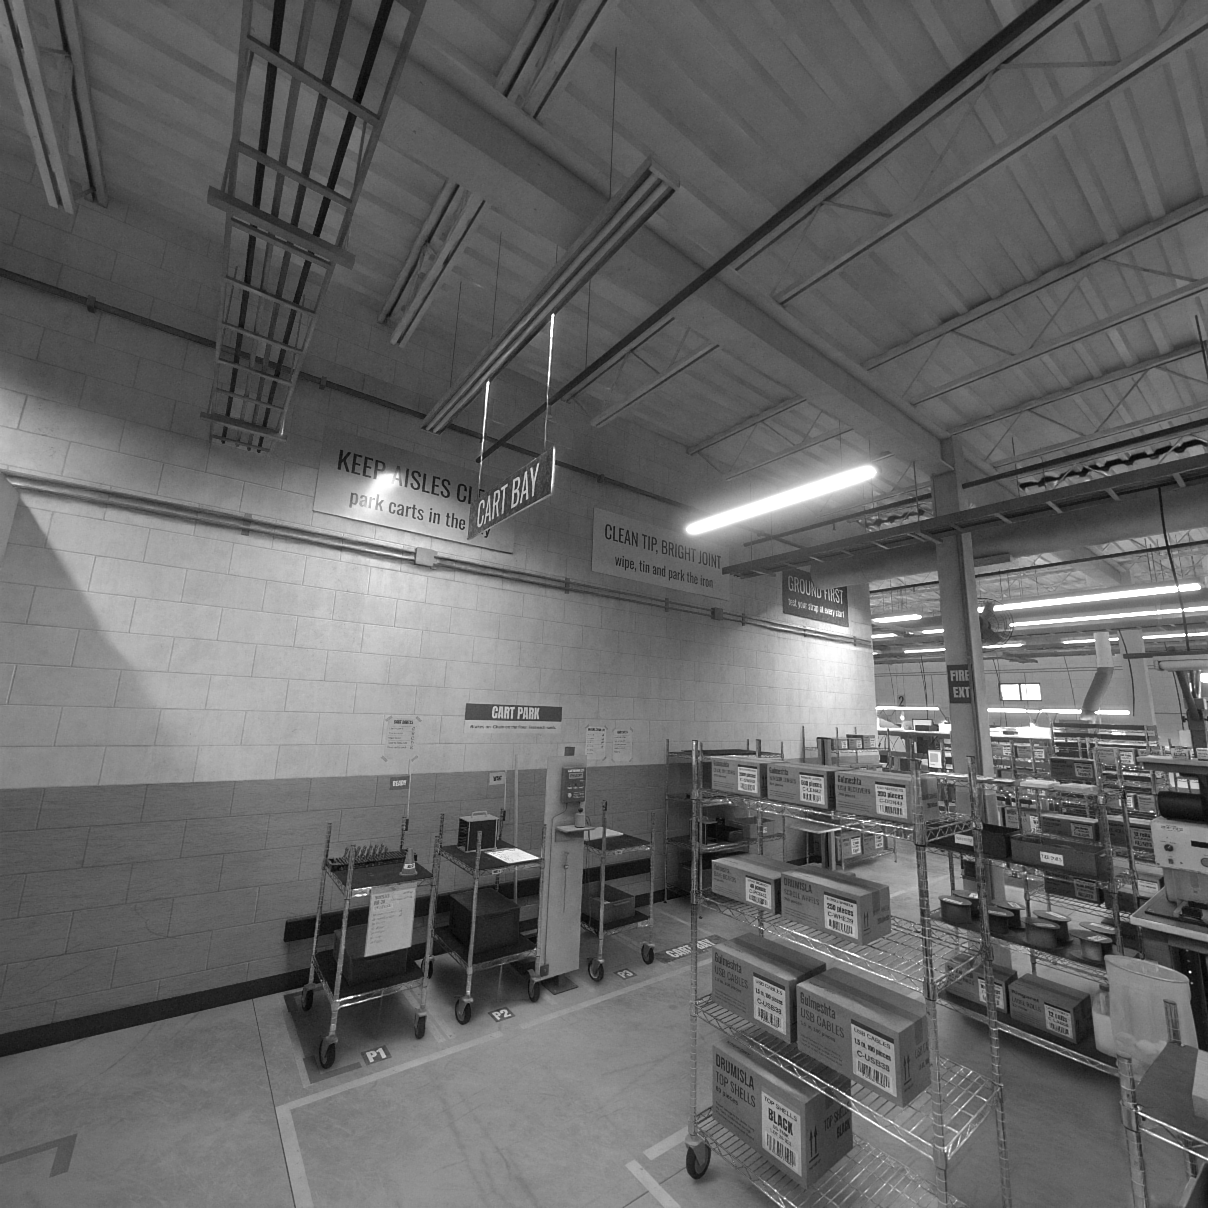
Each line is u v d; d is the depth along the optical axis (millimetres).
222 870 3116
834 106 2606
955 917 3113
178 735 3078
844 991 1842
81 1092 2325
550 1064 2645
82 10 2292
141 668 3020
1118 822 3537
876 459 5977
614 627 5080
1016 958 4015
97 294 3115
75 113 2663
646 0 2238
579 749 4673
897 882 5809
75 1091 2329
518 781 4295
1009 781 3051
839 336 4196
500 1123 2256
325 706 3547
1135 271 3440
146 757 2983
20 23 1922
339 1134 2163
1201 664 2635
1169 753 5014
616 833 4066
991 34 2302
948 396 4917
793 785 1996
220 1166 1989
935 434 4478
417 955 3676
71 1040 2665
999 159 2302
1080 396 4772
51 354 2962
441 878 3843
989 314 3784
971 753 4062
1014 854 2938
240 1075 2478
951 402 5008
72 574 2900
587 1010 3135
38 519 2847
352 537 3787
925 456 4229
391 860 3135
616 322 4136
